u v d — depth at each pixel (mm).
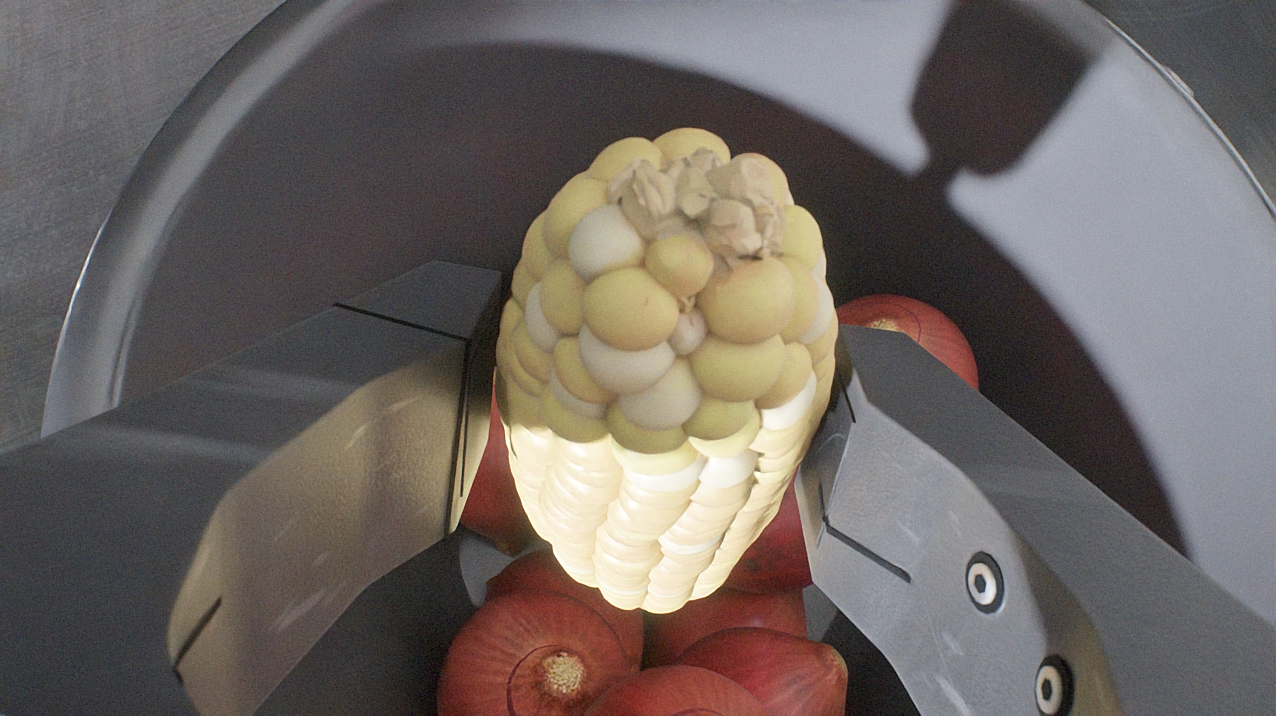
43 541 60
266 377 82
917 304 351
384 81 289
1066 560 76
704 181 69
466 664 304
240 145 254
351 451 84
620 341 70
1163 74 274
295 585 81
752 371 74
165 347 242
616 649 318
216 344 265
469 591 439
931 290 388
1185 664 66
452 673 307
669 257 68
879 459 95
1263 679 66
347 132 290
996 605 80
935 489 89
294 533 78
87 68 517
